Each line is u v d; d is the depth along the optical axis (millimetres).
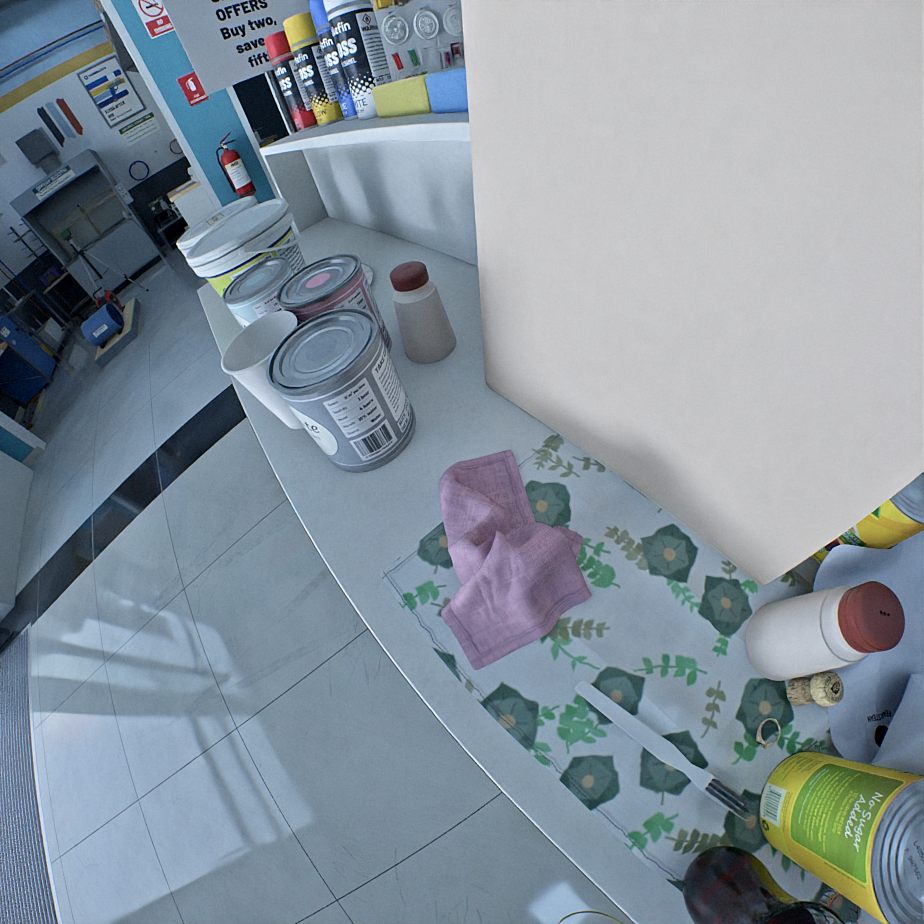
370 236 668
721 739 180
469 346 425
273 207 479
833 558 192
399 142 424
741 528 225
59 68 2042
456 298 483
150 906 548
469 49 147
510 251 243
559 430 336
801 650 158
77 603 1214
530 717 223
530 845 642
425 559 299
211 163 1884
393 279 341
